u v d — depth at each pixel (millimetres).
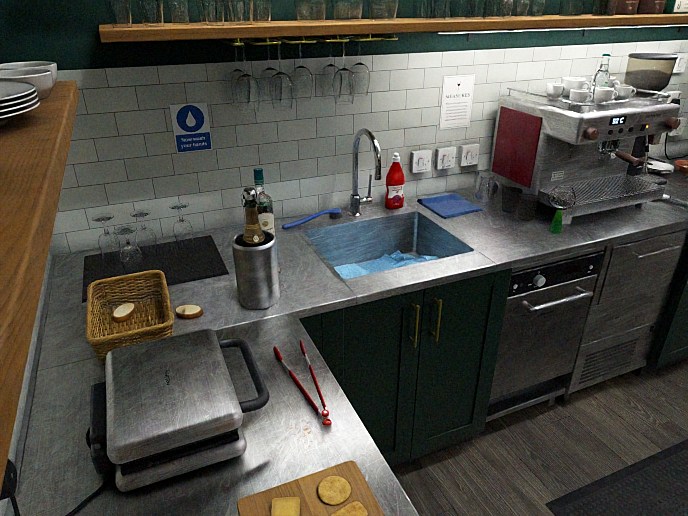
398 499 878
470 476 2006
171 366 1009
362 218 1973
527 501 1907
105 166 1646
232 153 1793
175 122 1671
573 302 1993
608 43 2267
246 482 909
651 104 1884
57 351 1243
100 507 865
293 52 1739
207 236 1811
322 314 1484
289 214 1985
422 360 1743
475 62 2026
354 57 1820
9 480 734
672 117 1890
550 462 2066
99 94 1552
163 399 927
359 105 1907
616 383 2484
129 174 1685
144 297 1434
